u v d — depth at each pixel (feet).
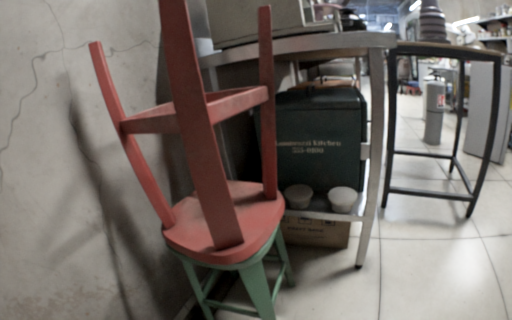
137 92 1.581
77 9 0.903
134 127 1.088
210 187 1.018
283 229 3.139
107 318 1.160
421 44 2.185
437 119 5.149
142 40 1.535
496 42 5.047
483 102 3.668
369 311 1.909
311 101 2.278
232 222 1.163
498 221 2.199
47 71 0.835
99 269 1.213
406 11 18.399
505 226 2.020
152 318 1.610
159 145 1.859
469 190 2.689
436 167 4.359
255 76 3.679
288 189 2.840
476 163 4.010
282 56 3.159
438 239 2.517
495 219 2.274
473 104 3.989
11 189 0.660
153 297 1.677
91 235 1.199
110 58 1.285
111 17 1.194
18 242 0.655
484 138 3.915
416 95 13.588
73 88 1.047
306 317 2.047
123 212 1.491
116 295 1.305
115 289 1.310
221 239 1.199
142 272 1.607
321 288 2.391
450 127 6.671
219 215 1.112
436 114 5.112
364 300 2.068
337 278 2.479
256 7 1.650
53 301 0.779
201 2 2.168
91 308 1.055
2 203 0.589
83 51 1.057
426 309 1.634
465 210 2.802
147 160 1.735
